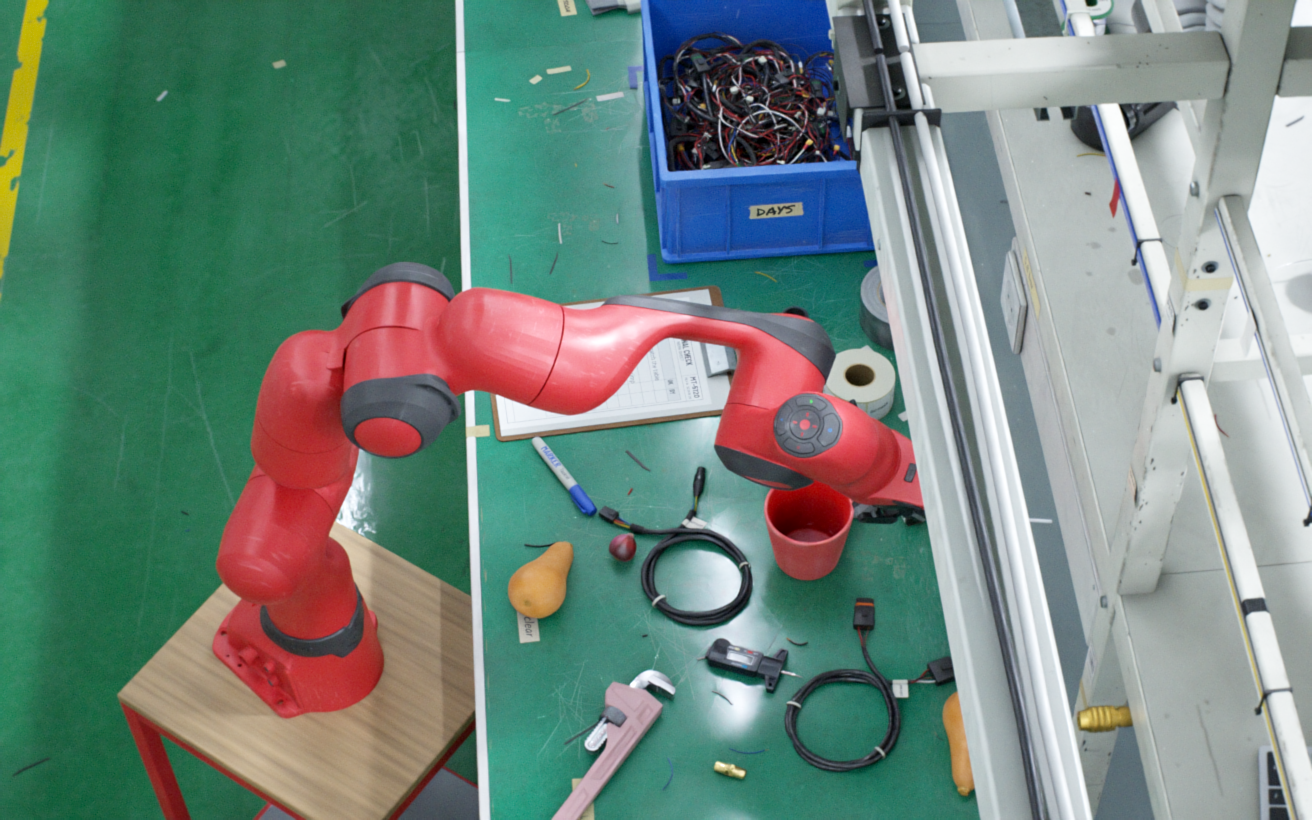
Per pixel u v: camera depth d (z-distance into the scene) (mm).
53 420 4026
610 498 2880
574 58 3412
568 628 2754
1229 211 1726
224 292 4216
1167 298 1876
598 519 2859
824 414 2360
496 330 2322
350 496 3904
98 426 4015
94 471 3950
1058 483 2380
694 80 3236
